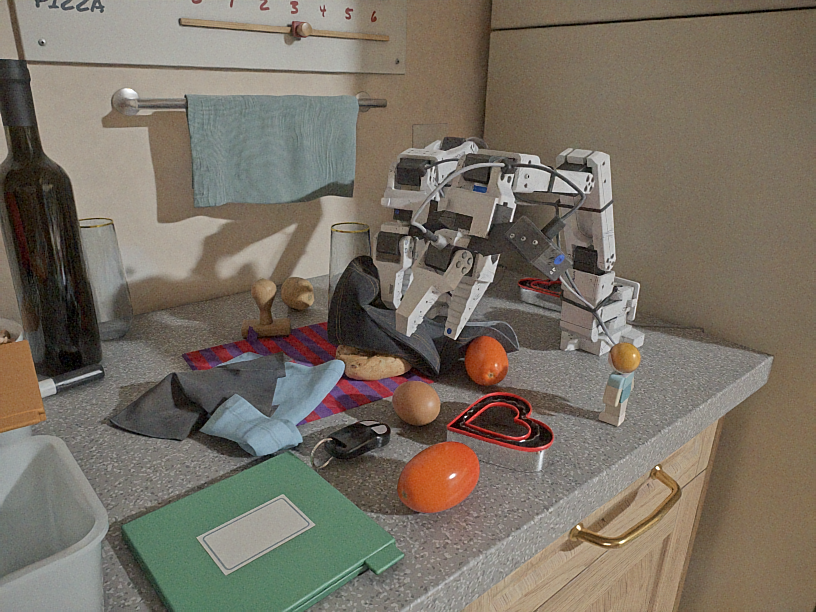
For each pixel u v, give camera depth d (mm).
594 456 526
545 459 504
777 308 771
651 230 885
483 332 667
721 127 778
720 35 756
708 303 841
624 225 918
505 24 1013
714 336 790
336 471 498
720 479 882
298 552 397
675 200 847
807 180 715
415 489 427
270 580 374
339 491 474
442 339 745
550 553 583
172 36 746
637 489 693
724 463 872
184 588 367
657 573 828
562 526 480
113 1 694
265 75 851
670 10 797
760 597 872
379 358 641
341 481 486
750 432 832
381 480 488
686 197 833
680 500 784
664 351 741
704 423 636
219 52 788
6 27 648
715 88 774
